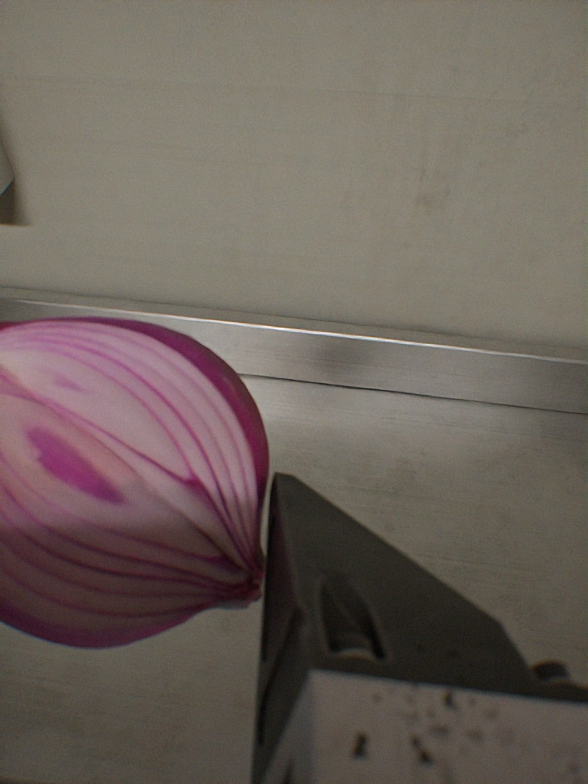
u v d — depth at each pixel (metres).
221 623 0.406
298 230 0.456
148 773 0.349
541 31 0.337
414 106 0.378
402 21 0.345
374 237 0.451
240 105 0.394
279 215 0.450
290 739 0.075
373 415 0.522
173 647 0.396
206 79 0.385
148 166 0.436
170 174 0.438
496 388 0.516
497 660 0.083
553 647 0.396
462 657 0.082
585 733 0.071
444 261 0.457
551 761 0.068
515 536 0.448
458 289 0.473
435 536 0.448
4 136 0.436
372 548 0.108
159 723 0.366
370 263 0.468
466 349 0.490
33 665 0.387
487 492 0.473
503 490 0.474
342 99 0.382
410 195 0.422
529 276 0.455
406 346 0.497
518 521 0.456
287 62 0.371
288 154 0.414
